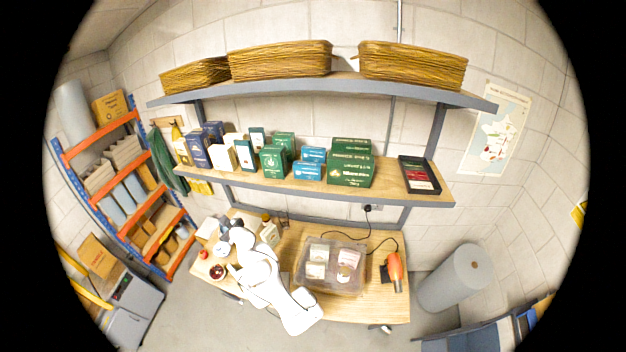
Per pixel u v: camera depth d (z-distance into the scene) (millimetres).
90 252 548
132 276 853
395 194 626
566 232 282
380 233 1150
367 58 406
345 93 772
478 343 548
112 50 749
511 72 471
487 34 431
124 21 531
